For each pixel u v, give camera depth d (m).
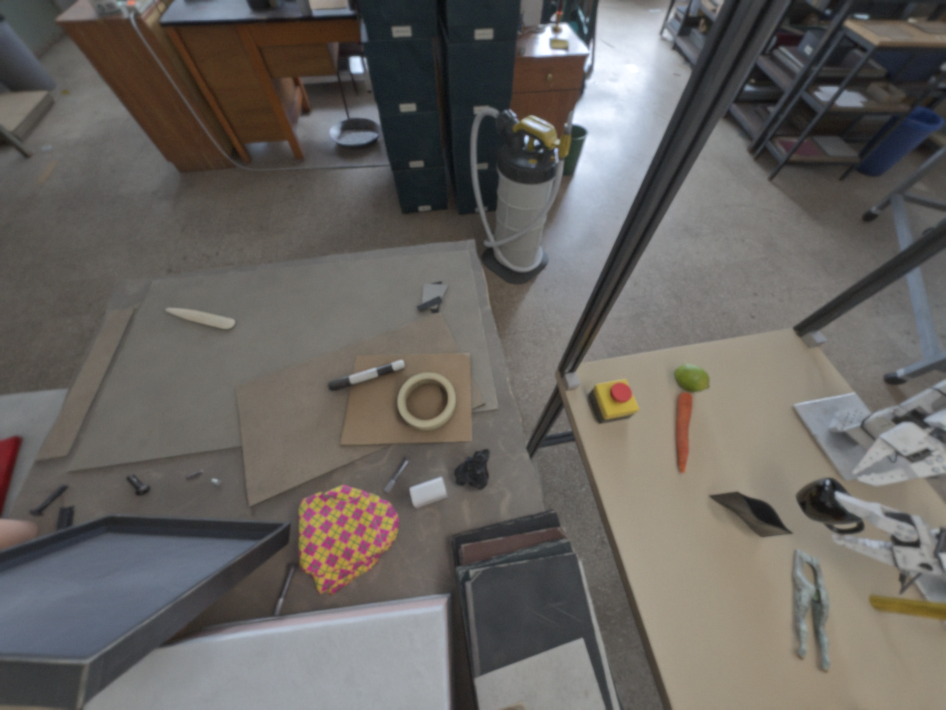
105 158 2.391
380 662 0.316
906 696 0.496
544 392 1.547
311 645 0.322
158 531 0.488
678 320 1.774
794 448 0.680
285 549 0.489
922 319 1.558
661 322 1.765
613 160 2.519
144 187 2.236
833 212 2.262
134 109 1.994
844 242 2.113
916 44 1.770
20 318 1.689
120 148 2.458
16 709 0.296
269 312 0.699
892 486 0.647
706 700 0.489
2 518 0.575
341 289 0.734
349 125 2.649
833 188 2.401
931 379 1.627
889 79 2.334
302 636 0.325
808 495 0.518
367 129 2.656
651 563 0.574
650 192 0.367
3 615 0.314
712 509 0.619
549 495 1.324
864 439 0.634
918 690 0.499
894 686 0.501
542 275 1.915
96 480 0.530
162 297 0.713
